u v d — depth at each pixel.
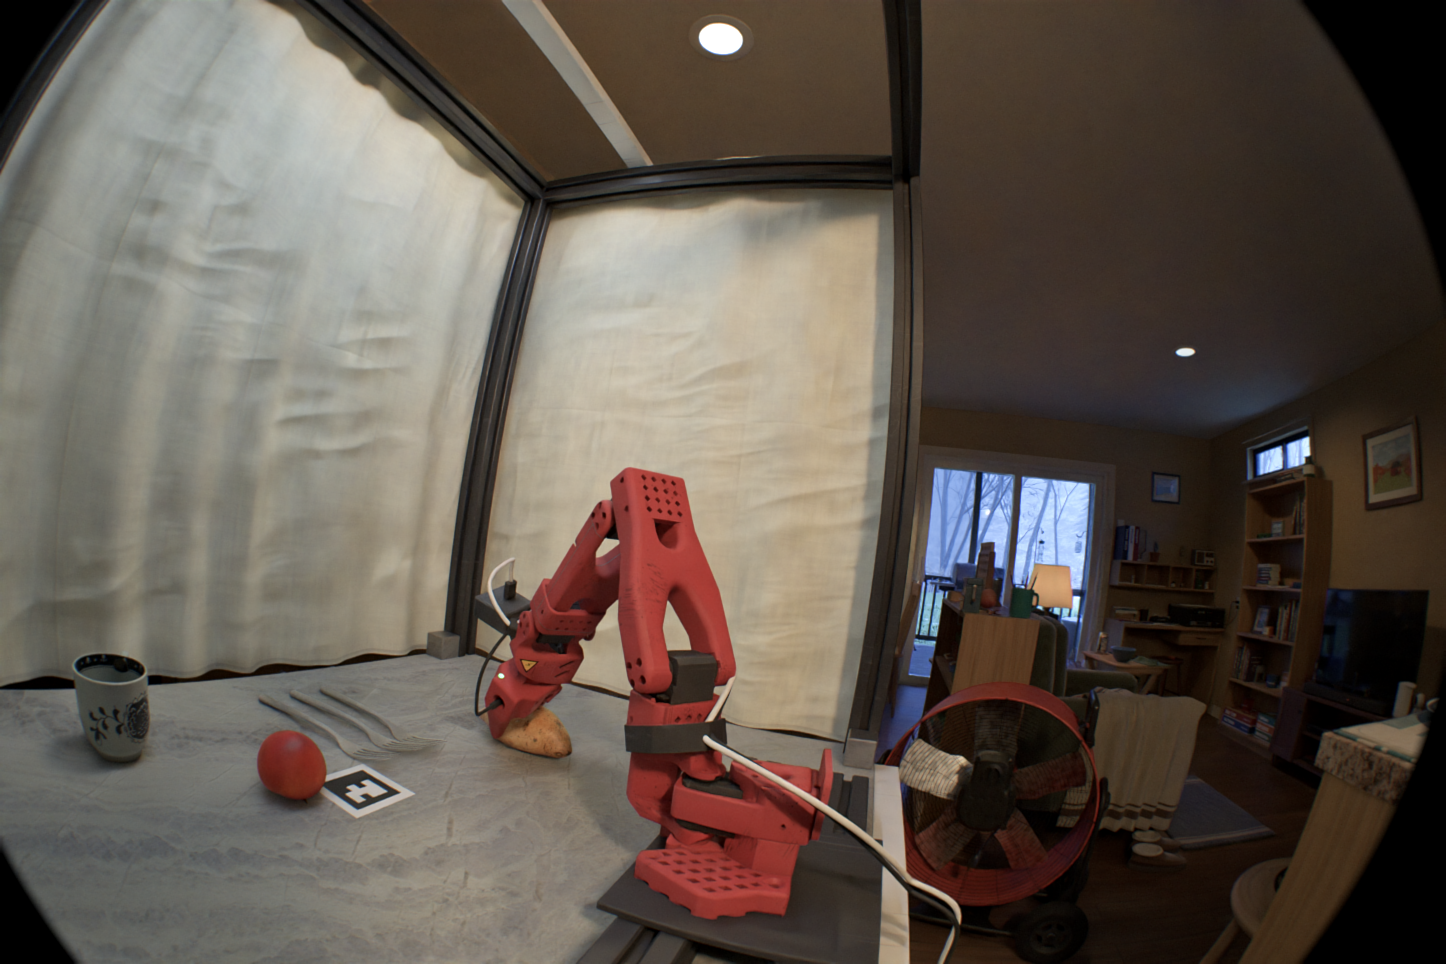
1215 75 0.718
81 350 0.286
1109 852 1.385
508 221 0.875
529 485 0.859
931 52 1.121
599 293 0.859
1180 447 3.720
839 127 1.549
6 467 0.211
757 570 0.725
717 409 0.775
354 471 0.649
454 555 0.825
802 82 1.370
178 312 0.384
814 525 0.721
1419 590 0.832
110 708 0.217
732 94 1.476
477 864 0.297
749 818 0.263
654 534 0.344
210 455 0.446
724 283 0.795
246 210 0.433
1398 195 0.474
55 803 0.135
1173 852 1.224
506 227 0.874
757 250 0.795
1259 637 2.254
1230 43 0.586
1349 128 0.480
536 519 0.844
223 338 0.441
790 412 0.740
